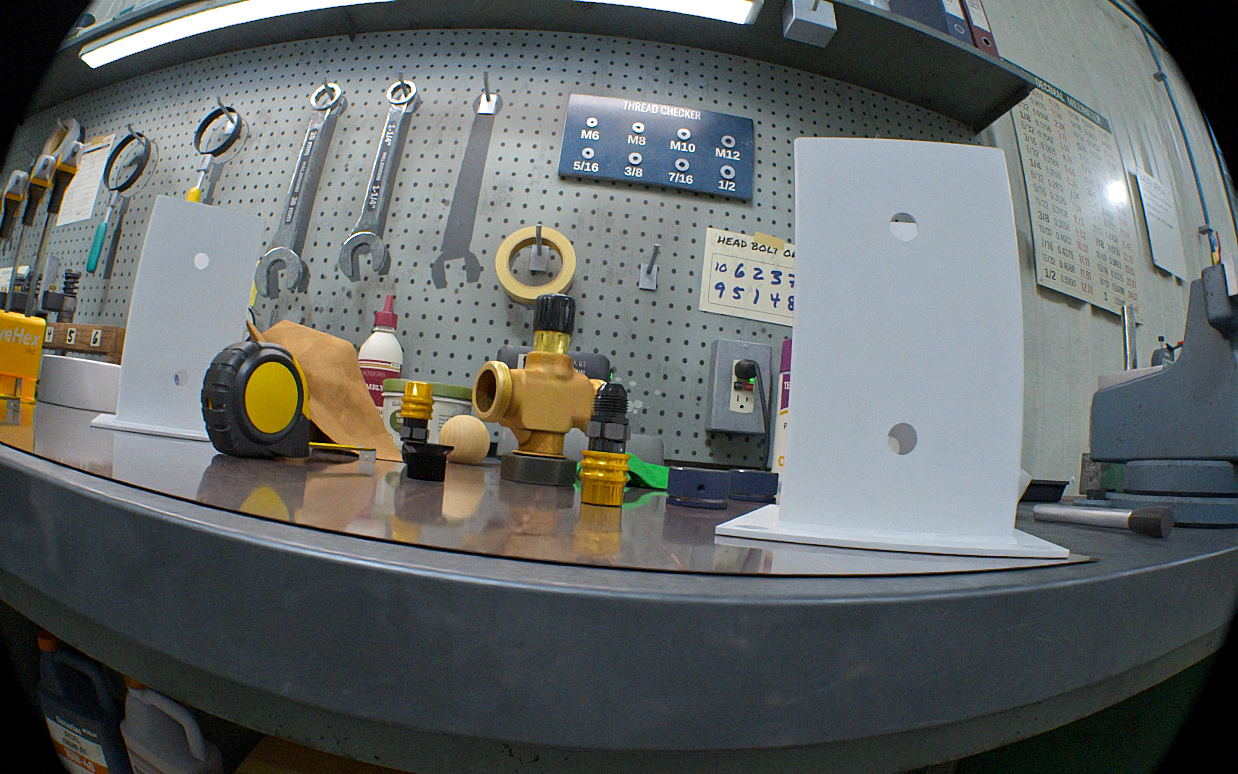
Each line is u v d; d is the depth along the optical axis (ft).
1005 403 0.692
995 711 0.457
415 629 0.426
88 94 2.683
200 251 1.220
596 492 1.027
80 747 1.662
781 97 3.011
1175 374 1.045
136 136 2.582
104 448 0.680
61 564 0.394
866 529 0.754
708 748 0.435
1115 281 3.287
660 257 2.894
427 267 2.810
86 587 0.396
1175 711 1.320
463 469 1.587
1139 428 1.193
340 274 2.775
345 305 2.768
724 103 2.980
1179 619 0.487
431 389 1.494
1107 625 0.473
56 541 0.395
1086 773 1.754
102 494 0.411
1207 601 0.496
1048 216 3.252
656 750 0.433
